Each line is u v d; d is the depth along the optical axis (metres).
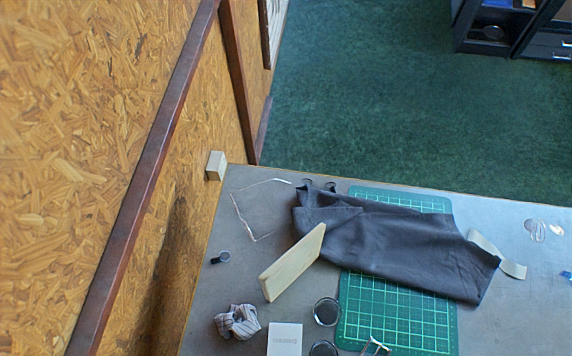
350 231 0.848
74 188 0.553
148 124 0.758
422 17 2.512
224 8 1.073
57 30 0.476
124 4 0.616
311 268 0.820
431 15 2.519
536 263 0.820
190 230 1.114
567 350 0.741
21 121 0.439
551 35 2.138
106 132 0.615
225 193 0.904
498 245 0.840
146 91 0.731
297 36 2.448
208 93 1.108
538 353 0.739
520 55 2.294
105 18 0.571
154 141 0.756
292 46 2.404
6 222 0.438
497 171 1.986
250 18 1.503
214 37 1.093
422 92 2.230
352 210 0.863
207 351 0.747
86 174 0.577
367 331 0.759
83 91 0.543
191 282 1.195
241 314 0.763
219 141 1.296
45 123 0.478
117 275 0.640
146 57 0.712
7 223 0.439
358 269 0.803
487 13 2.301
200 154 1.111
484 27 2.325
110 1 0.577
